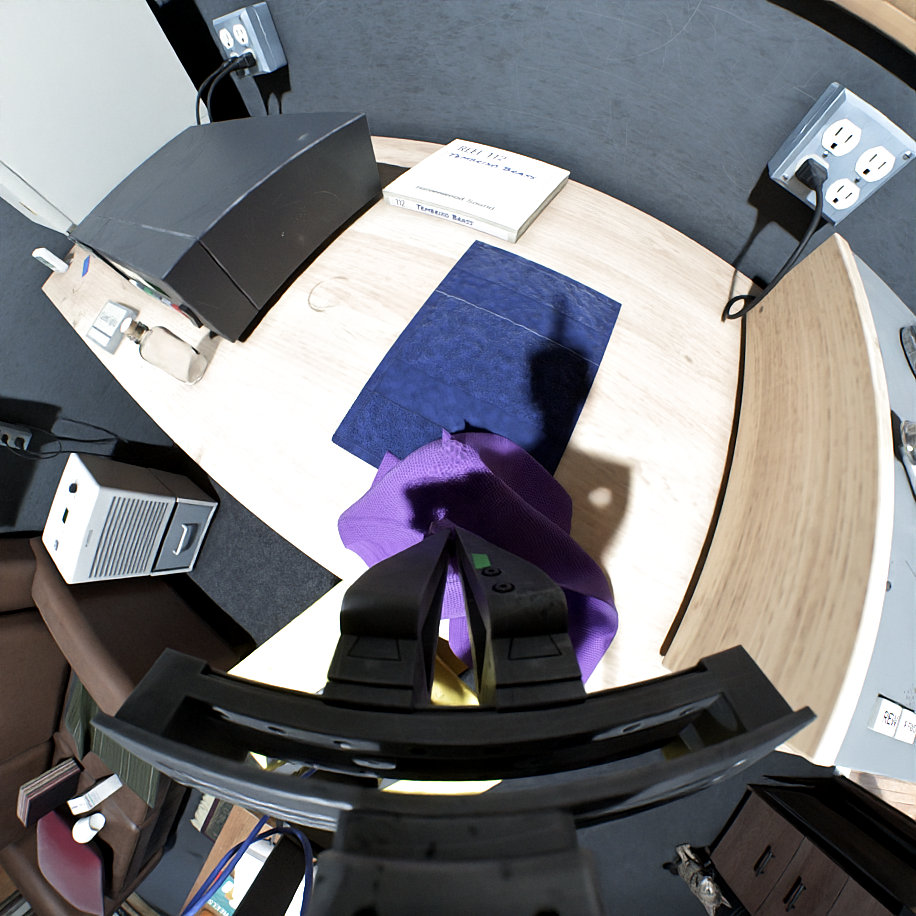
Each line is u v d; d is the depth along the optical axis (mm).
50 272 368
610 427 248
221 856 403
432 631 95
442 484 187
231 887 363
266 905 94
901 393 97
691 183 253
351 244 300
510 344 261
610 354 264
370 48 232
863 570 78
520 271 281
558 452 239
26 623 380
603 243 300
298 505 236
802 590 109
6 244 250
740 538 179
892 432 91
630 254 297
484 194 291
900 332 111
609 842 710
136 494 664
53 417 519
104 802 390
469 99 282
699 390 256
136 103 186
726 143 185
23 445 416
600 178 322
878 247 147
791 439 160
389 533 215
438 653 957
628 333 269
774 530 149
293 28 206
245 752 52
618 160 282
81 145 165
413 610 64
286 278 275
